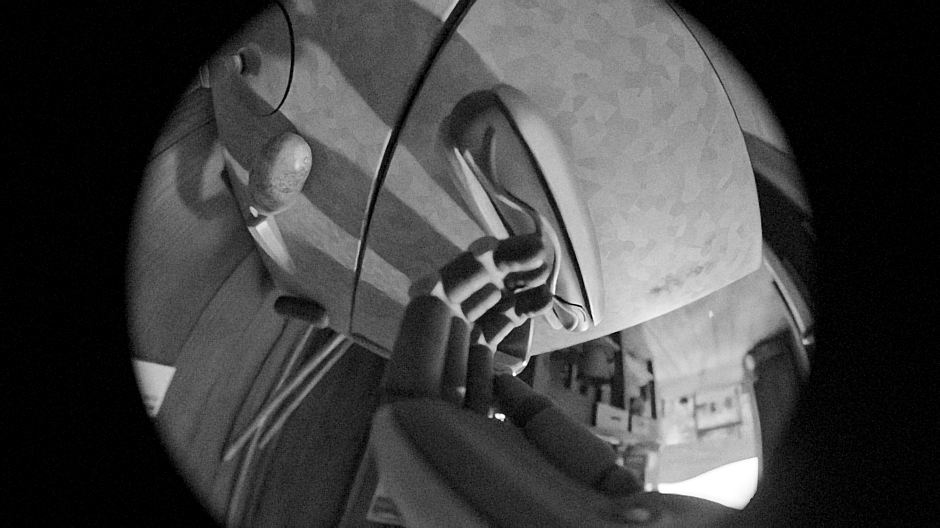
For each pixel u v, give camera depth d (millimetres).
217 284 181
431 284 64
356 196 126
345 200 130
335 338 558
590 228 79
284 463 589
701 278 96
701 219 71
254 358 361
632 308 139
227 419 257
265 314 362
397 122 85
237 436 271
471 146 61
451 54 54
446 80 64
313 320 308
